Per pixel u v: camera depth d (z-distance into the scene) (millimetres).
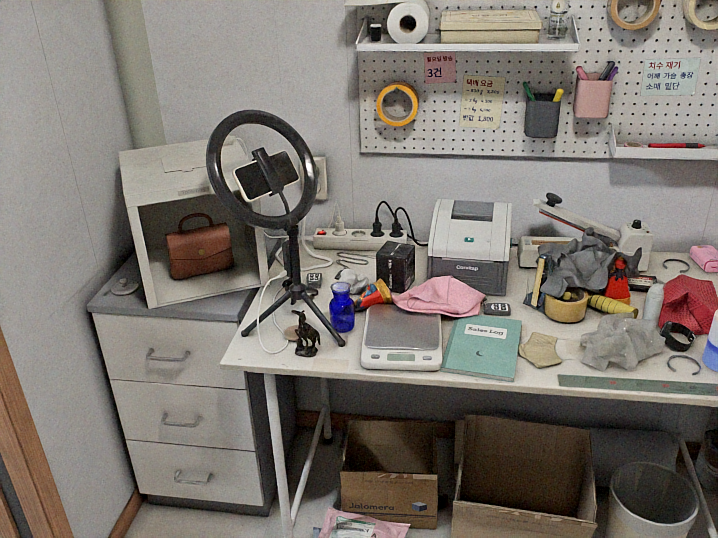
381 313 1579
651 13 1503
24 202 1485
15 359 1481
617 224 1843
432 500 1925
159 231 1895
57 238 1612
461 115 1743
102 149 1791
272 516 2043
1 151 1404
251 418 1822
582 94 1603
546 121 1646
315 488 2131
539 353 1457
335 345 1524
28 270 1510
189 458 1926
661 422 2139
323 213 1965
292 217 1465
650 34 1583
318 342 1478
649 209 1808
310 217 1978
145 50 1811
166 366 1769
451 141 1781
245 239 1948
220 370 1747
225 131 1413
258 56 1771
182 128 1904
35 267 1535
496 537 1757
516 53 1649
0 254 1417
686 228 1818
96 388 1819
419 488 1901
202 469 1939
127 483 2019
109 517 1922
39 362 1566
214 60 1795
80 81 1675
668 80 1625
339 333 1563
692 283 1677
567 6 1581
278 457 1650
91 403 1798
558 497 1972
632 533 1731
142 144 1948
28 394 1532
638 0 1552
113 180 1854
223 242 1767
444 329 1562
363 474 1879
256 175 1440
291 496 2107
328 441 2286
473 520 1739
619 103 1669
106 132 1806
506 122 1735
